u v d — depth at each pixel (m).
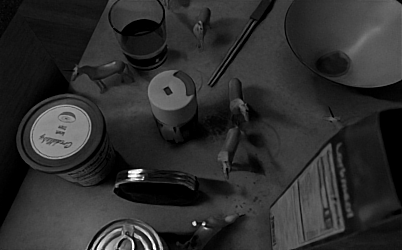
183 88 0.393
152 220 0.432
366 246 0.235
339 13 0.522
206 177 0.457
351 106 0.504
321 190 0.235
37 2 1.606
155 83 0.397
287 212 0.332
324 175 0.229
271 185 0.451
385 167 0.160
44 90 0.510
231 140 0.423
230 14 0.588
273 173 0.459
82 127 0.369
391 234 0.176
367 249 0.254
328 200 0.222
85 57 0.548
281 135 0.484
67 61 1.450
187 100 0.386
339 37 0.535
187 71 0.534
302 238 0.281
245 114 0.422
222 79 0.527
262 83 0.523
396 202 0.152
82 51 1.474
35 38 0.465
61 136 0.365
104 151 0.394
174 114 0.390
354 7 0.514
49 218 0.434
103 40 0.564
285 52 0.550
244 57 0.546
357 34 0.524
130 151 0.474
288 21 0.475
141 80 0.527
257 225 0.428
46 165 0.350
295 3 0.486
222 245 0.418
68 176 0.382
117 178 0.386
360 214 0.177
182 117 0.403
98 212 0.437
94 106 0.380
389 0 0.489
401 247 0.234
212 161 0.467
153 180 0.369
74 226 0.429
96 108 0.378
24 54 0.449
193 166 0.464
